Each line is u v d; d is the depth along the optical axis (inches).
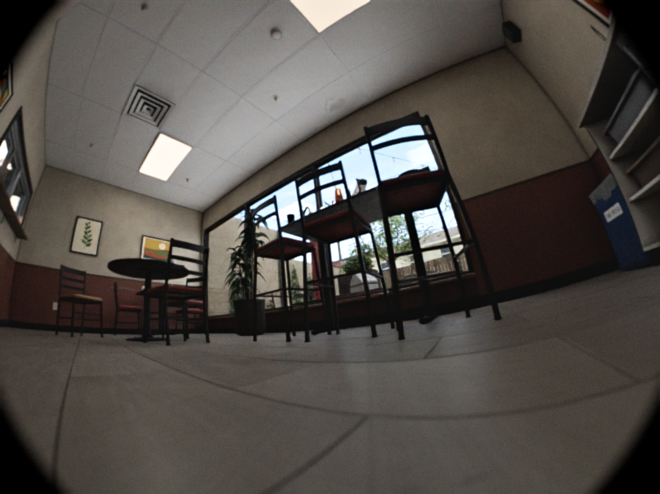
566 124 57.42
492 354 14.96
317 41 76.84
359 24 70.31
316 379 17.91
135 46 57.73
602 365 6.12
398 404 10.40
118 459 4.60
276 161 149.64
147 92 80.04
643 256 25.06
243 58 78.99
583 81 38.04
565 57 39.95
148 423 8.12
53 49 39.19
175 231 175.21
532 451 3.84
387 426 8.19
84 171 111.62
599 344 8.16
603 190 35.06
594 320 12.56
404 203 52.29
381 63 89.19
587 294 25.59
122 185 138.75
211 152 132.19
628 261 30.70
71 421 5.90
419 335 35.64
